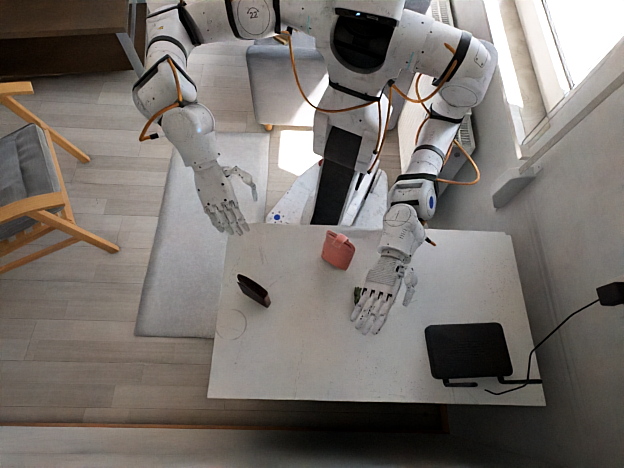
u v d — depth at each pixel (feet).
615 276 2.660
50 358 5.726
